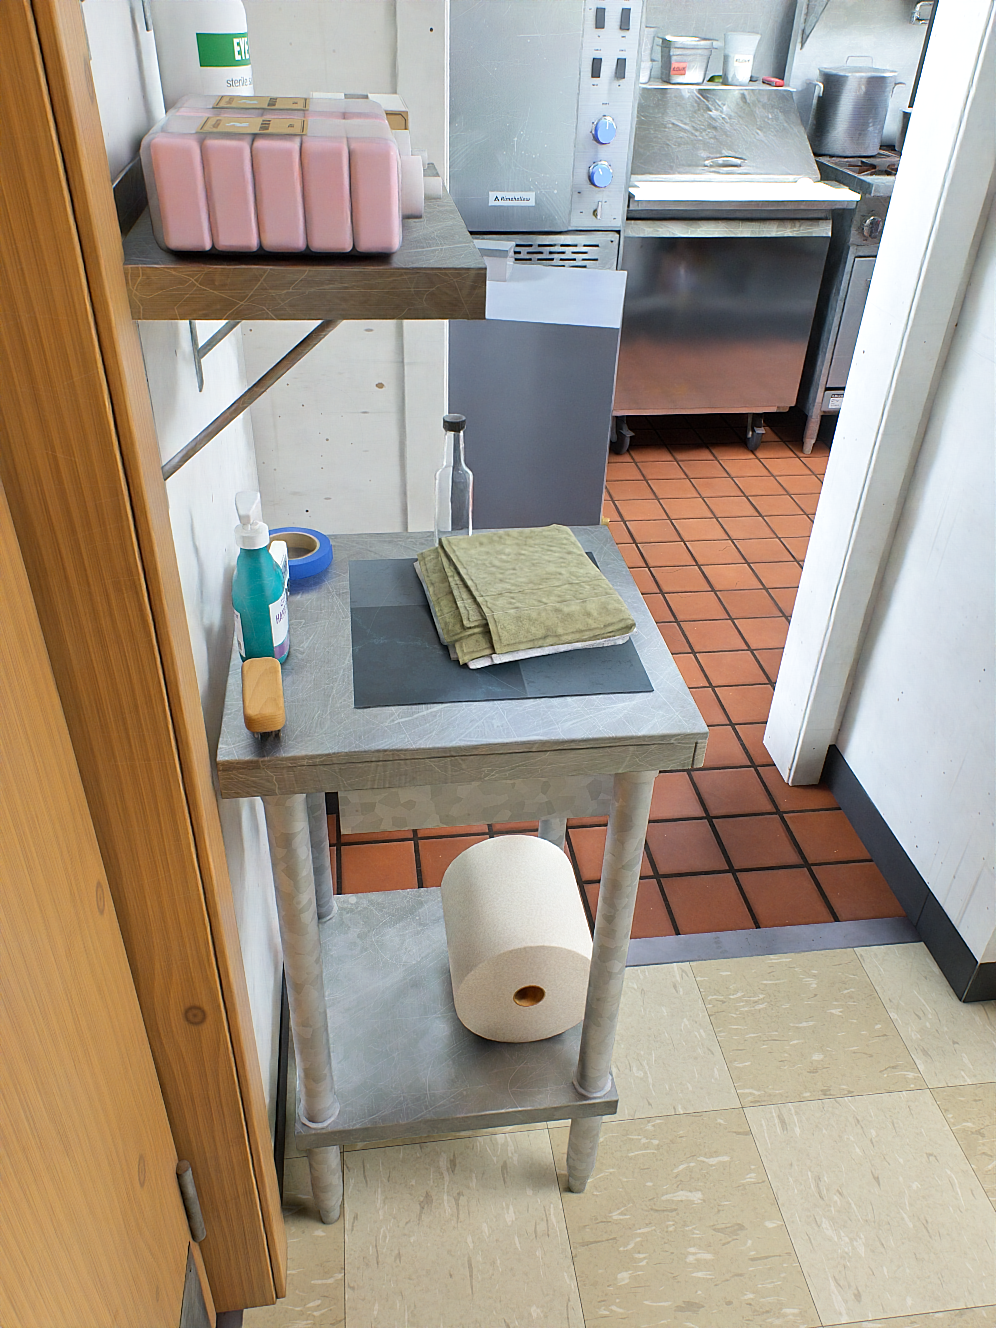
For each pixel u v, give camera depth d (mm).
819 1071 1645
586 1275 1380
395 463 1683
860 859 2042
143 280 670
